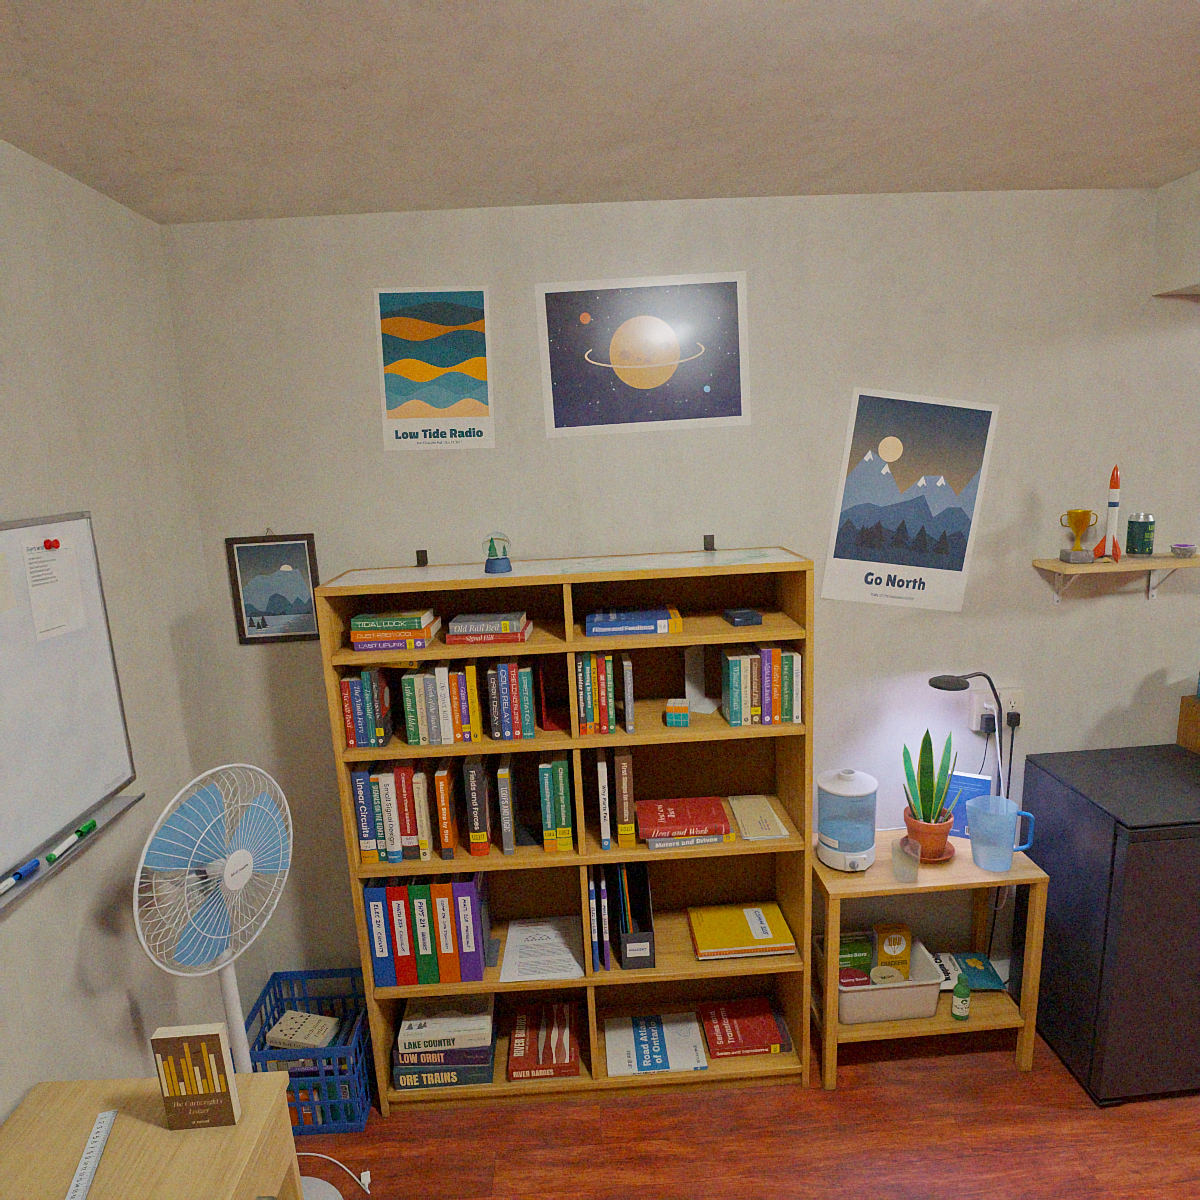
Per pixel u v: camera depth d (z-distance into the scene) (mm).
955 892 2384
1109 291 2060
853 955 2273
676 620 1915
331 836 2270
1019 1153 1883
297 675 2175
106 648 1615
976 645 2235
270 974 2349
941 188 1969
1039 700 2274
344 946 2339
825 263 2021
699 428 2089
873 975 2176
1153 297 2067
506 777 1961
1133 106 1486
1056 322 2071
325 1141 2025
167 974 1790
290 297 1987
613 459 2096
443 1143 2007
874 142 1640
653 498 2120
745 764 2254
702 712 2060
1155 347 2093
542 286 2005
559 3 1069
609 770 2241
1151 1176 1793
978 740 2291
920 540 2168
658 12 1104
